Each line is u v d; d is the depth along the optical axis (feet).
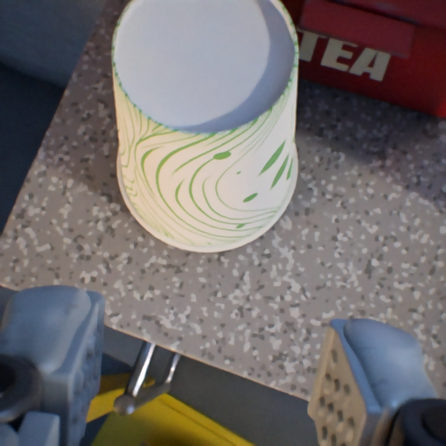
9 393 0.229
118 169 0.941
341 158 0.959
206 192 0.719
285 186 0.878
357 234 0.936
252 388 3.795
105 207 0.943
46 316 0.278
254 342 0.905
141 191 0.812
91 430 3.742
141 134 0.635
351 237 0.935
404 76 0.876
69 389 0.250
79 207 0.943
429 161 0.959
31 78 4.185
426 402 0.257
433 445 0.233
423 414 0.248
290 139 0.742
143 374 1.248
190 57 0.619
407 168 0.957
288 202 0.934
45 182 0.950
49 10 3.135
